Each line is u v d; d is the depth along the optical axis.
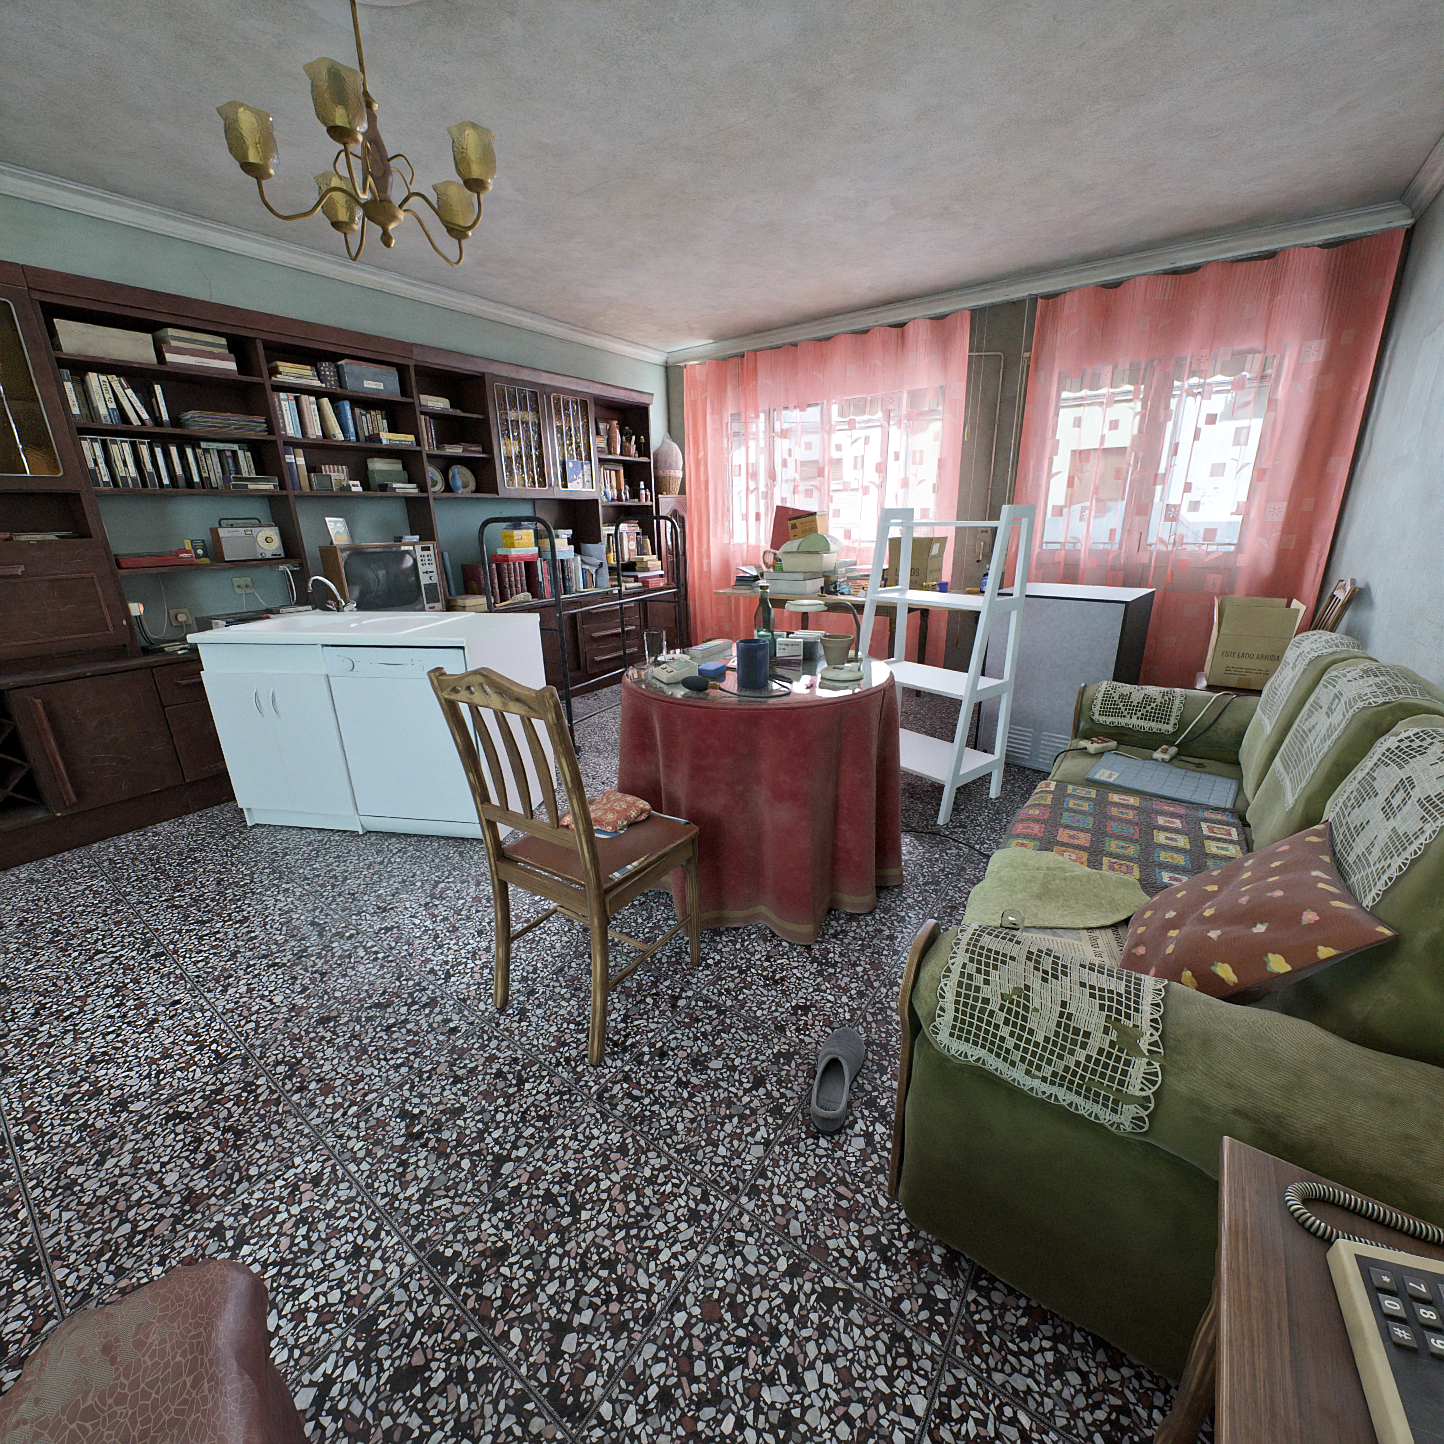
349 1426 0.883
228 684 2.469
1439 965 0.721
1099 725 2.302
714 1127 1.325
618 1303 1.024
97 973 1.814
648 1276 1.061
